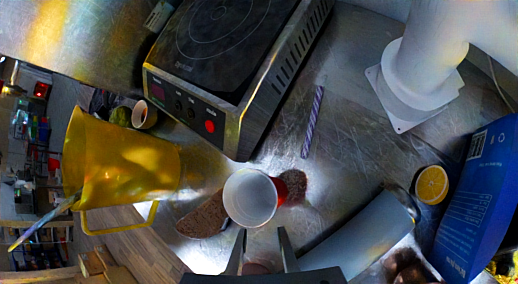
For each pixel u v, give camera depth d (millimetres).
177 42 382
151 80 425
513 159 106
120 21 342
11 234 2065
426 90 210
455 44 109
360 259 232
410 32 156
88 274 1385
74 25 250
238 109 306
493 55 77
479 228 127
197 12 376
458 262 145
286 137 381
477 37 78
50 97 4883
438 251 216
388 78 253
